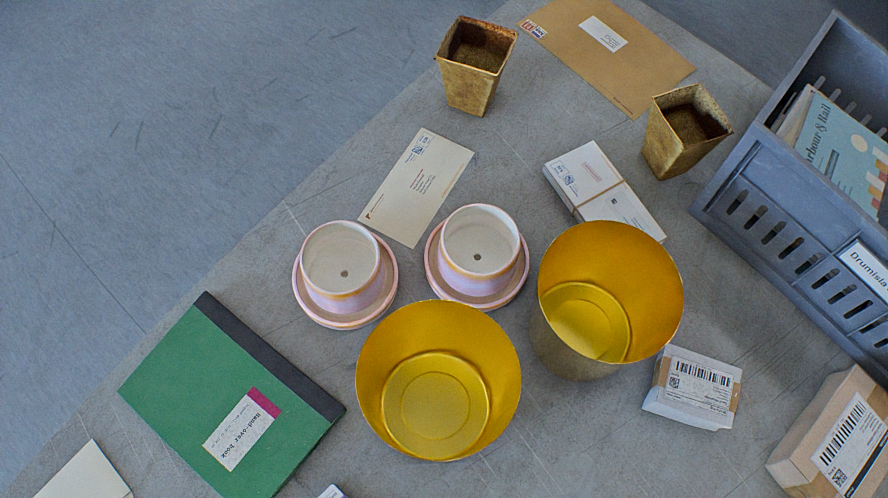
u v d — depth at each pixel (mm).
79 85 2169
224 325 963
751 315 1009
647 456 915
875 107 1003
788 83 866
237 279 1022
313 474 900
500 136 1142
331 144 2053
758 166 890
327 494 872
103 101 2133
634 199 1062
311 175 1103
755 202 947
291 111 2107
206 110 2110
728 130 989
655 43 1249
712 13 2364
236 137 2063
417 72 2181
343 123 2088
